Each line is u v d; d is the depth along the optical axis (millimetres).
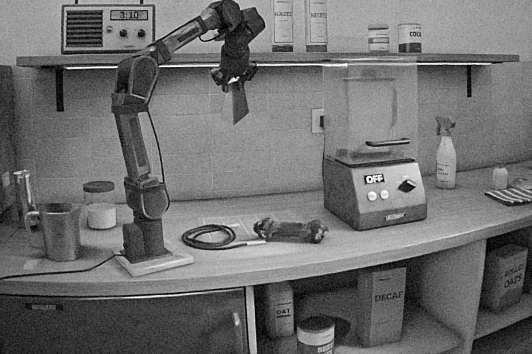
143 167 888
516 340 1275
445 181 1470
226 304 875
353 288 1548
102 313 798
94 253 924
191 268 876
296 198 1444
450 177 1461
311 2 1397
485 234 1047
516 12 1854
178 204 1373
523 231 1562
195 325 855
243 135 1487
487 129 1789
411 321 1267
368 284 1137
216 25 1033
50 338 761
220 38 1165
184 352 847
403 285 1153
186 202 1398
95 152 1345
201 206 1354
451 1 1742
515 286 1261
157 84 1405
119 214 1241
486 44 1796
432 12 1713
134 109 863
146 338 824
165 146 1412
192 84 1438
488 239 1766
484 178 1578
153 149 1400
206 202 1402
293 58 1300
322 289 1553
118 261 890
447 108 1725
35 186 1284
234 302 881
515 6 1853
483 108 1781
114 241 1013
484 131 1784
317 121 1553
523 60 1865
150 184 879
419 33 1512
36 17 1294
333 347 1153
